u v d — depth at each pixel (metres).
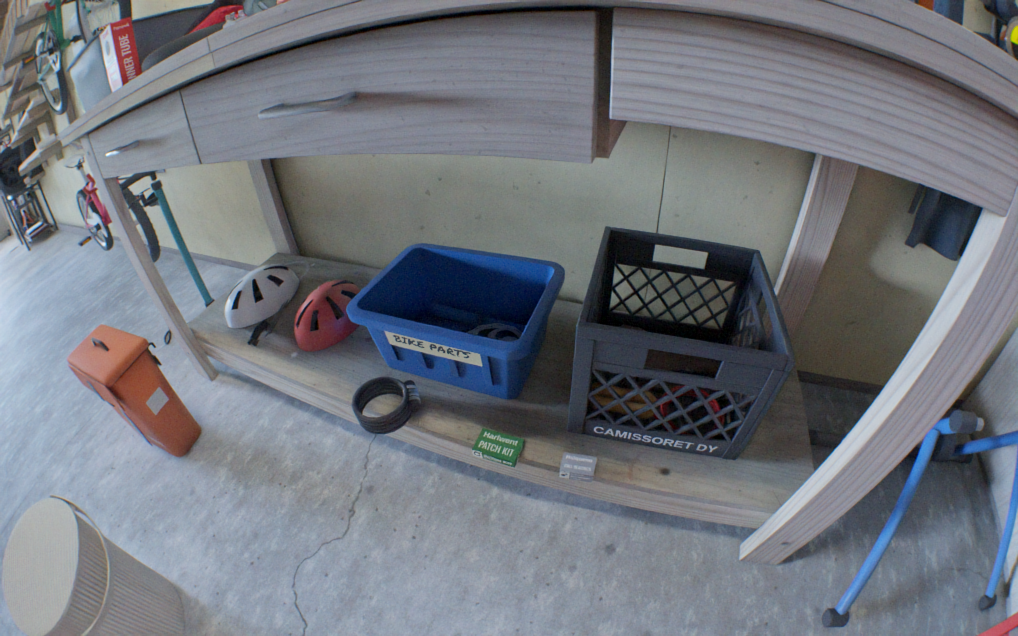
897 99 0.188
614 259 0.848
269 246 1.482
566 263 1.065
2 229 3.714
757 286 0.700
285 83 0.358
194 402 1.034
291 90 0.361
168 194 1.567
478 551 0.729
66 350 1.231
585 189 0.921
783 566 0.623
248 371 0.984
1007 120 0.139
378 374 0.891
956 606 0.388
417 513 0.798
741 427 0.598
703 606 0.594
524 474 0.749
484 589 0.664
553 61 0.275
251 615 0.574
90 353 0.694
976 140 0.166
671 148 0.790
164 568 0.611
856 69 0.192
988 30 0.306
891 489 0.691
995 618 0.288
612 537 0.737
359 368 0.908
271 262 1.343
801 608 0.542
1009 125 0.140
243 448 0.914
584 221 0.973
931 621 0.397
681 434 0.659
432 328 0.728
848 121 0.216
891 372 0.866
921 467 0.485
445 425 0.777
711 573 0.645
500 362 0.736
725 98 0.247
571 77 0.278
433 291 1.033
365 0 0.239
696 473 0.657
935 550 0.524
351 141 0.379
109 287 1.674
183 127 0.450
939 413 0.309
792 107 0.230
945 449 0.612
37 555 0.296
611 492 0.690
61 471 0.745
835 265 0.785
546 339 0.965
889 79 0.183
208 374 1.092
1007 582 0.335
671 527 0.740
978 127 0.160
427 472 0.881
